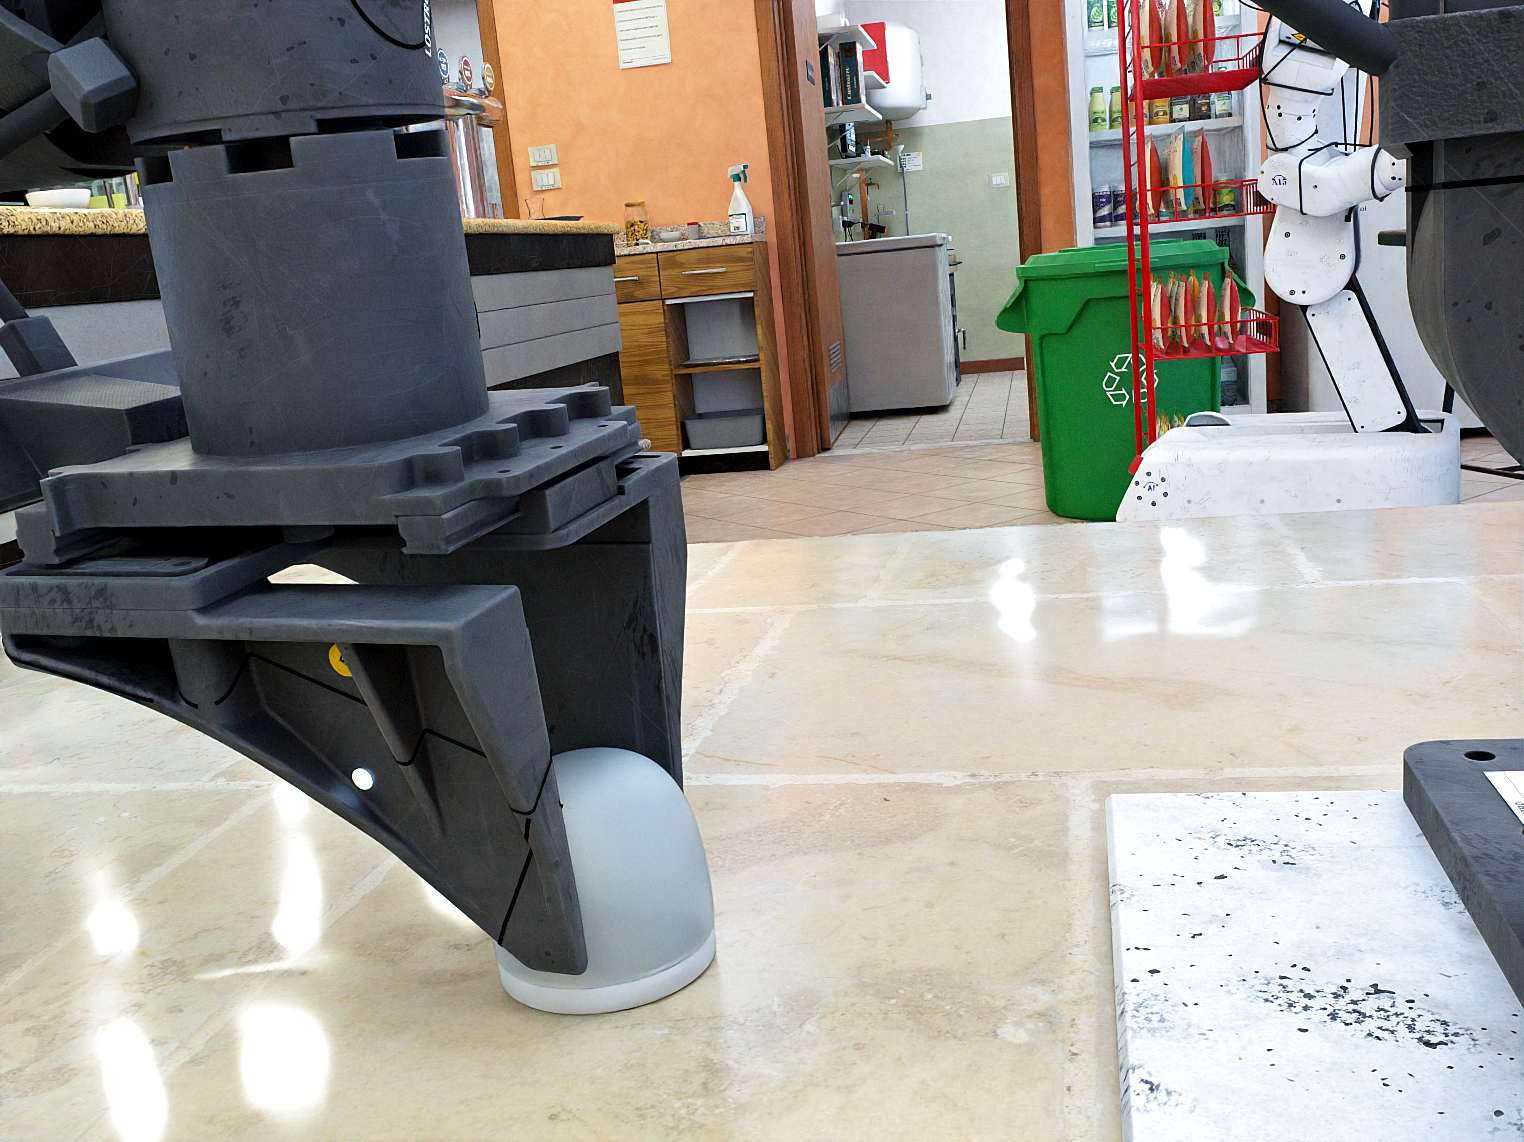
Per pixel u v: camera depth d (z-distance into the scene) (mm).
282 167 242
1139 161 3010
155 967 306
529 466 244
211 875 354
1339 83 2477
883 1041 250
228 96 230
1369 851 275
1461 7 160
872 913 299
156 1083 259
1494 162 162
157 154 280
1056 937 281
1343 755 359
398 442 248
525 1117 237
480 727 230
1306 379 4704
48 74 235
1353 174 2350
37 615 249
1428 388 4580
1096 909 291
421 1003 279
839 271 6642
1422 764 290
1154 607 516
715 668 494
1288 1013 222
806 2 5932
